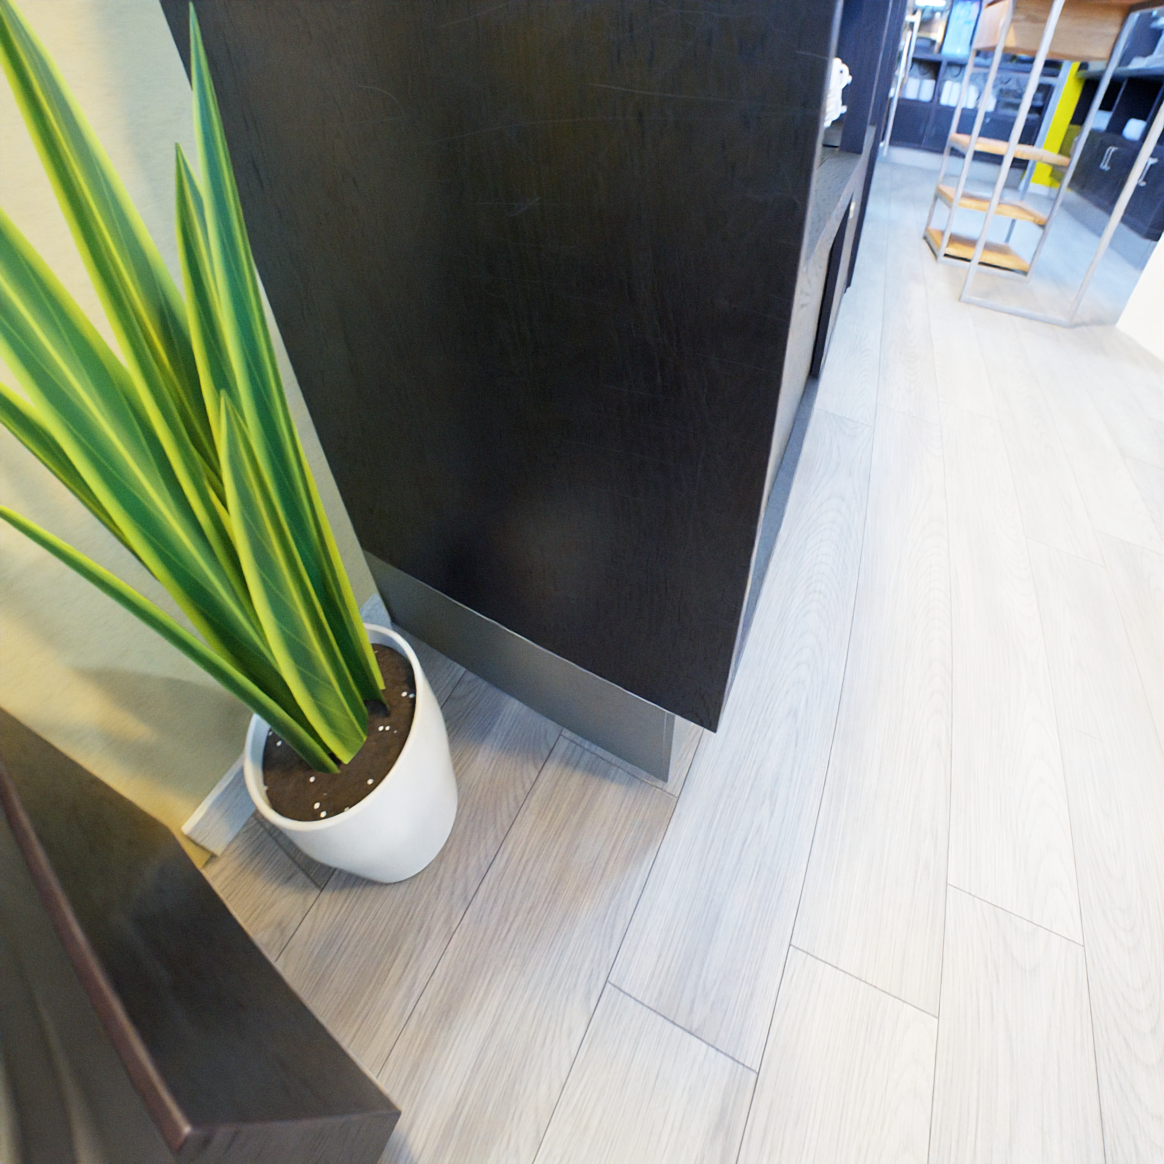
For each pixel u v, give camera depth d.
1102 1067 0.410
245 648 0.359
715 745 0.684
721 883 0.568
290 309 0.475
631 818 0.624
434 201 0.320
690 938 0.531
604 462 0.390
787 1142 0.406
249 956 0.394
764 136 0.212
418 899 0.558
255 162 0.375
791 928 0.530
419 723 0.483
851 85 0.631
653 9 0.200
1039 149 1.998
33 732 0.362
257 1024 0.298
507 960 0.519
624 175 0.255
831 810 0.615
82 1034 0.170
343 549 0.696
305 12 0.273
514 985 0.503
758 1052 0.456
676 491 0.371
